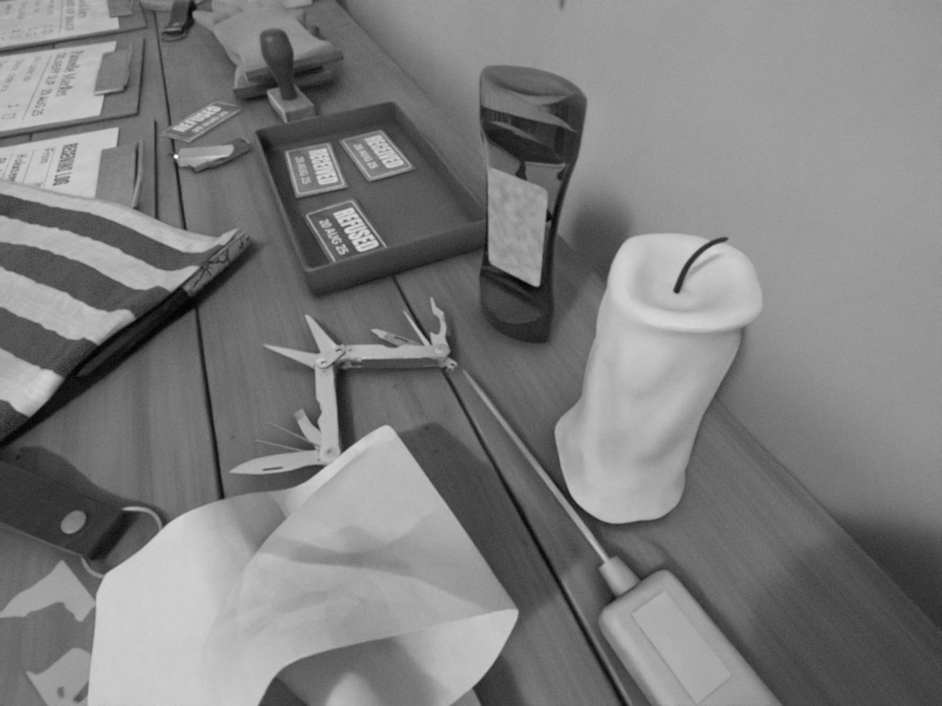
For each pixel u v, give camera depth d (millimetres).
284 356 288
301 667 139
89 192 400
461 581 146
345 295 320
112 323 277
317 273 306
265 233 366
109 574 204
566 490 230
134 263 334
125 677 182
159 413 265
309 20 675
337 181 399
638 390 164
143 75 566
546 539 216
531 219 236
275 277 334
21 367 276
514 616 144
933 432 200
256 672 116
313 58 505
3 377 268
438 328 299
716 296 152
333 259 335
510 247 257
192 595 179
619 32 286
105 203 379
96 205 378
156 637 182
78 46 620
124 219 366
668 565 208
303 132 440
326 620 126
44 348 289
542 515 223
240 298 321
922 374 197
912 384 202
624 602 185
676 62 257
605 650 189
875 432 222
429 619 130
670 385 161
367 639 120
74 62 585
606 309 162
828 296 222
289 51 441
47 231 360
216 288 328
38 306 311
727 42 228
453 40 486
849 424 232
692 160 267
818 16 191
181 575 181
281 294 323
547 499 228
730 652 173
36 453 251
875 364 213
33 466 246
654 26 262
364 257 311
